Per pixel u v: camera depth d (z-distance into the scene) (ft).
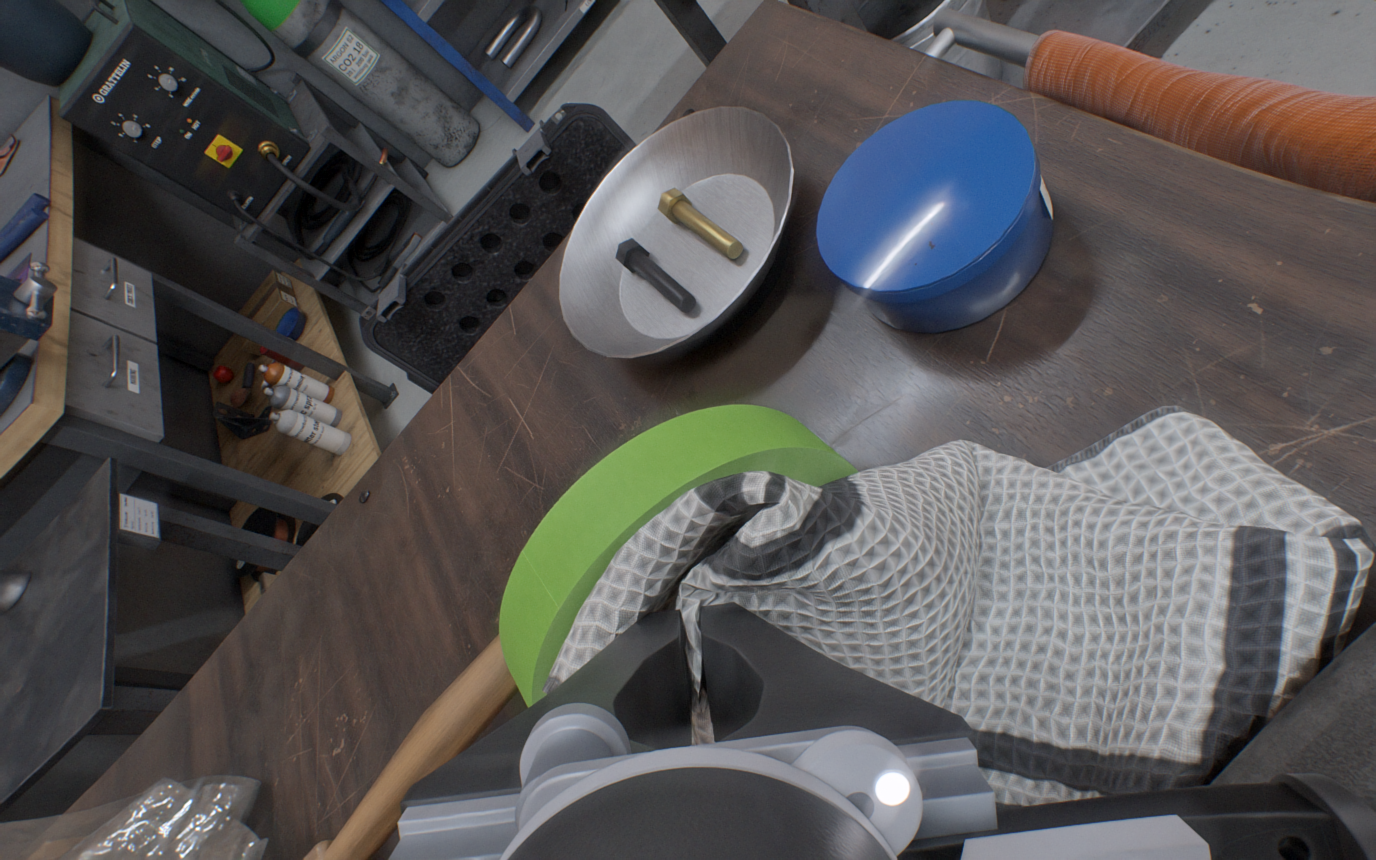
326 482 6.978
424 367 4.806
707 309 1.233
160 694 3.485
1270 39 4.271
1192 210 0.897
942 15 1.464
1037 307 0.958
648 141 1.371
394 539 1.532
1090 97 1.245
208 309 6.672
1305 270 0.809
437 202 8.424
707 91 1.518
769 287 1.212
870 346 1.074
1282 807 0.361
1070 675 0.741
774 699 0.463
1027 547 0.826
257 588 6.945
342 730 1.396
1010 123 0.932
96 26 7.020
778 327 1.182
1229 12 4.461
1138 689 0.657
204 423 8.829
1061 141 1.029
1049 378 0.916
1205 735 0.589
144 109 6.571
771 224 1.225
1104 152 0.988
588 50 8.522
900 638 0.673
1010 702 0.770
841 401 1.066
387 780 1.064
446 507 1.478
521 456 1.412
